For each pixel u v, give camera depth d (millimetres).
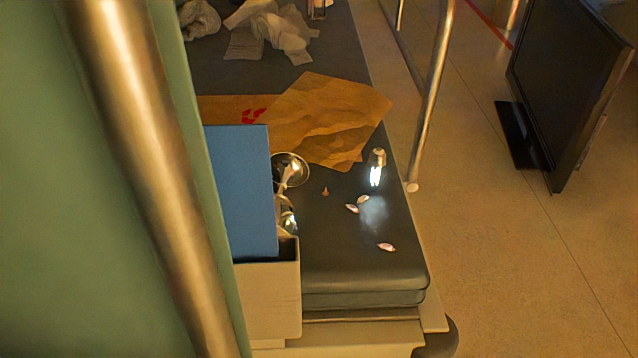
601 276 1431
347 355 599
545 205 1693
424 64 2621
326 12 1281
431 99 739
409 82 2453
